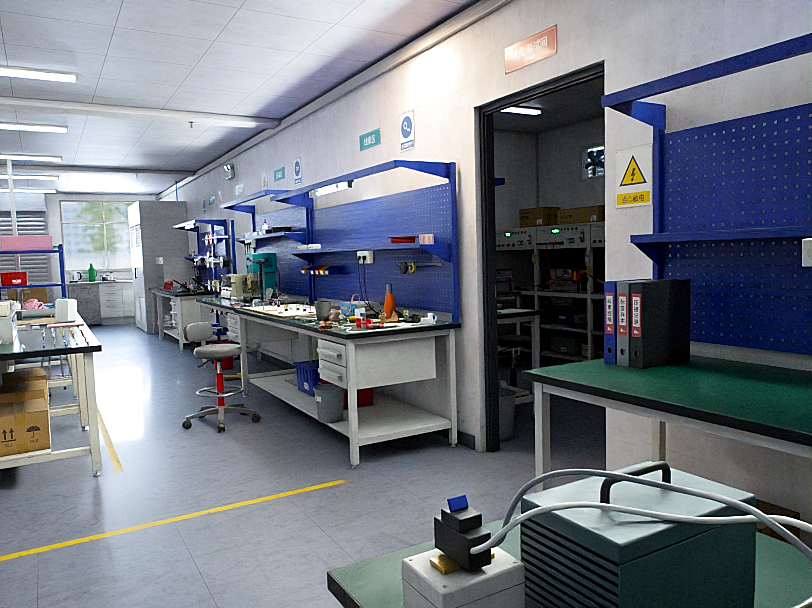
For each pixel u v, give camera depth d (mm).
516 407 4978
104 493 3402
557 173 7462
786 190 2154
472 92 3713
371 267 4893
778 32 2185
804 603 558
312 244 5466
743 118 2267
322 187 4640
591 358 6159
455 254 3906
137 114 5831
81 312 12392
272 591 2348
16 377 4656
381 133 4714
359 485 3400
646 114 2511
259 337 5896
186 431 4586
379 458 3840
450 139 3942
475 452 3896
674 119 2562
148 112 5858
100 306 12592
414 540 2728
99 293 12572
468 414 3981
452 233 3886
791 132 2127
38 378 4687
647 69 2656
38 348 3528
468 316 3907
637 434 2836
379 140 4741
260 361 7595
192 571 2518
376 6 3630
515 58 3362
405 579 825
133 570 2541
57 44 4088
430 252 3850
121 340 10084
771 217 2205
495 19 3487
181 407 5342
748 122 2252
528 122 7075
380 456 3877
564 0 3035
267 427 4624
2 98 5286
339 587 948
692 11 2460
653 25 2616
